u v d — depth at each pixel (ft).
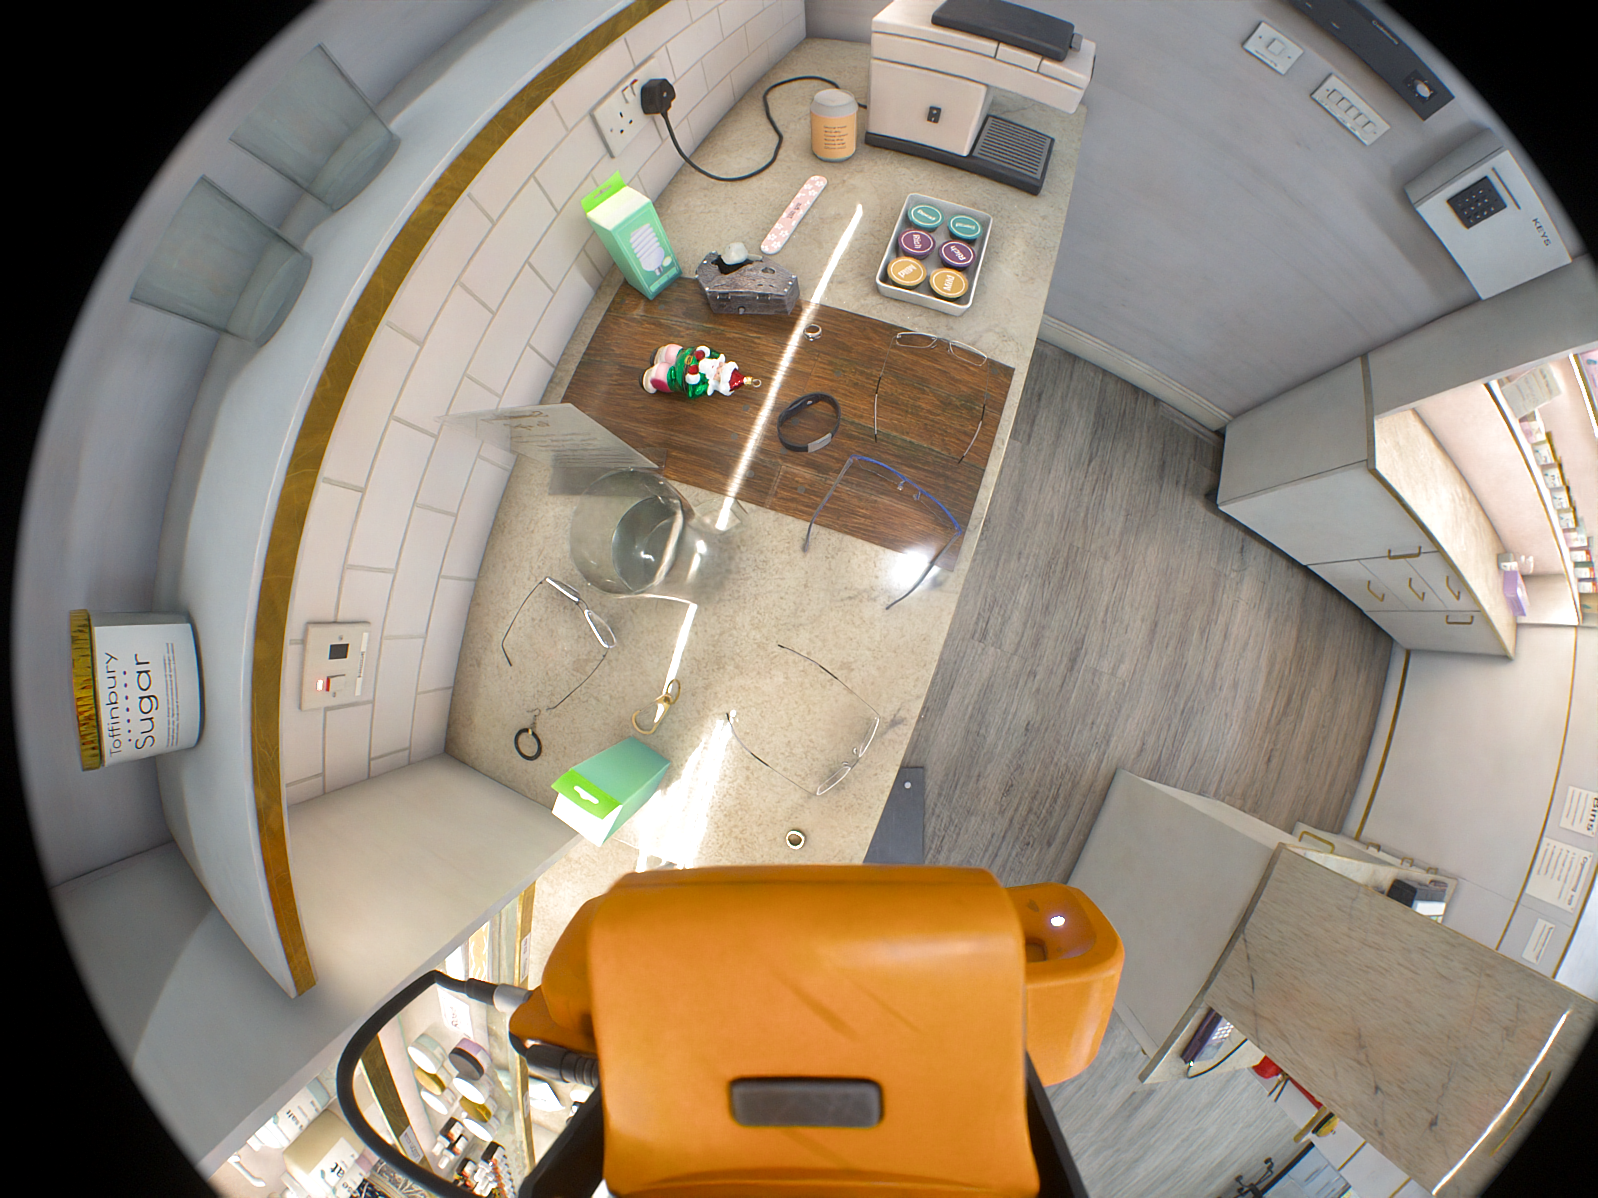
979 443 1.805
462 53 0.314
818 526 1.815
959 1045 0.179
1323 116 0.758
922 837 4.845
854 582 1.826
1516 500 1.805
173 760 0.371
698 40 1.089
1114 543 4.802
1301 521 3.765
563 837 1.695
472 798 1.622
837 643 1.834
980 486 1.820
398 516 1.233
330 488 0.902
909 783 4.784
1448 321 1.267
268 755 0.436
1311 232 1.692
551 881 2.351
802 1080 0.172
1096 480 4.770
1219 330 3.282
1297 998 1.738
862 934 0.195
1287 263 2.111
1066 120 1.728
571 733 1.828
